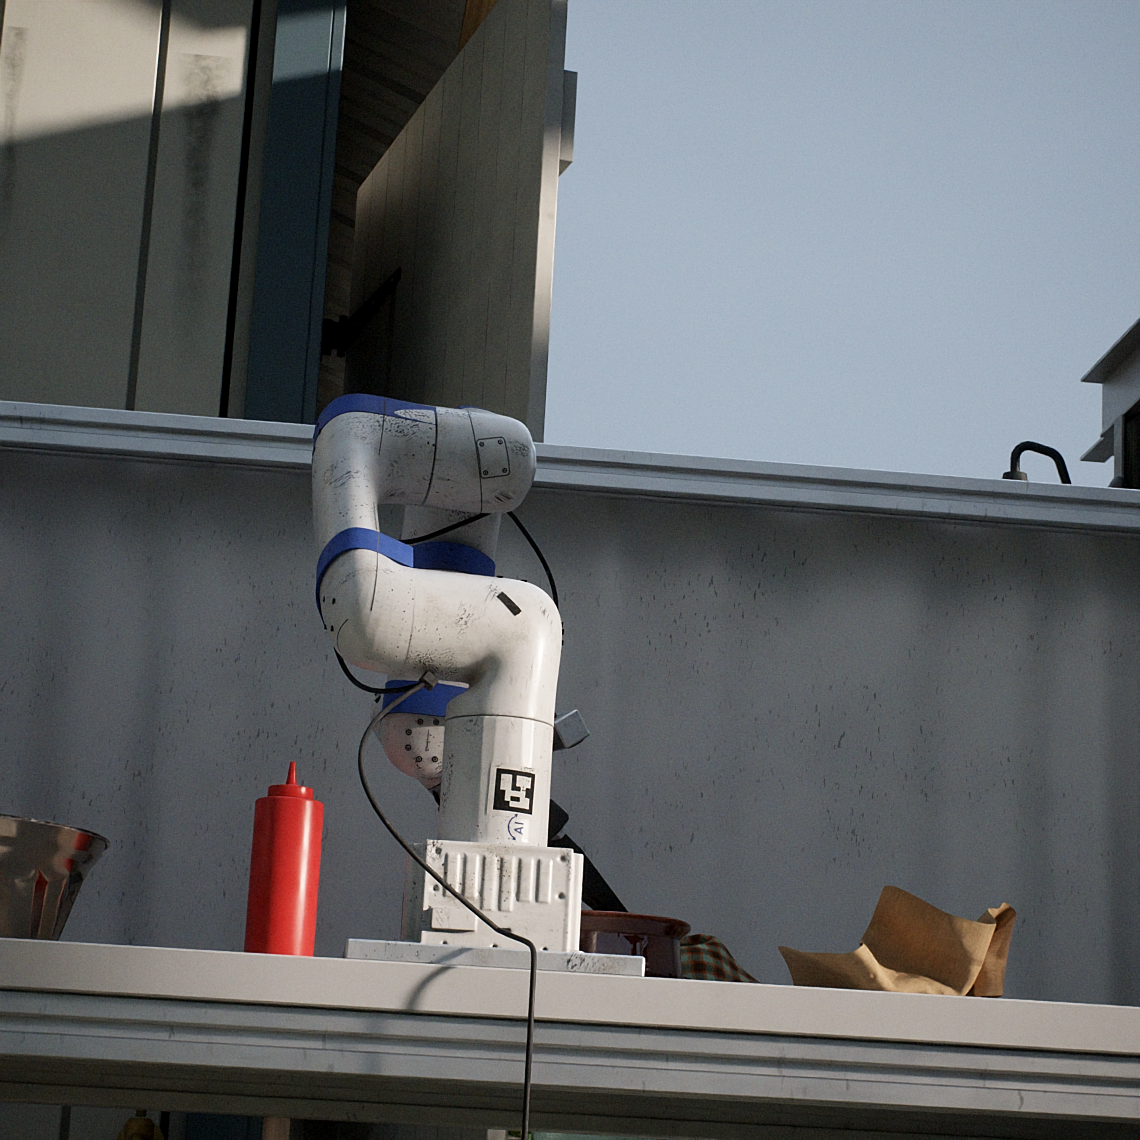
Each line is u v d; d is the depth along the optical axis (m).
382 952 1.965
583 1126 2.599
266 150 3.547
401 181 3.853
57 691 2.716
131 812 2.705
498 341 3.279
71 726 2.704
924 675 2.812
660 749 2.769
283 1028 1.944
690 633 2.791
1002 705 2.806
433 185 3.675
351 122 4.734
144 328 3.494
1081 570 2.852
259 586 2.764
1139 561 2.864
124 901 2.685
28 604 2.740
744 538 2.822
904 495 2.794
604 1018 1.959
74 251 3.506
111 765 2.712
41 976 1.924
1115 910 2.764
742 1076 1.970
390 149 3.942
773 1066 1.984
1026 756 2.796
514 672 2.085
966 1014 1.987
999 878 2.761
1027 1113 1.987
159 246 3.520
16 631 2.730
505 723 2.075
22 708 2.719
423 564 2.324
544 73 3.230
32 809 2.695
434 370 3.551
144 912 2.668
